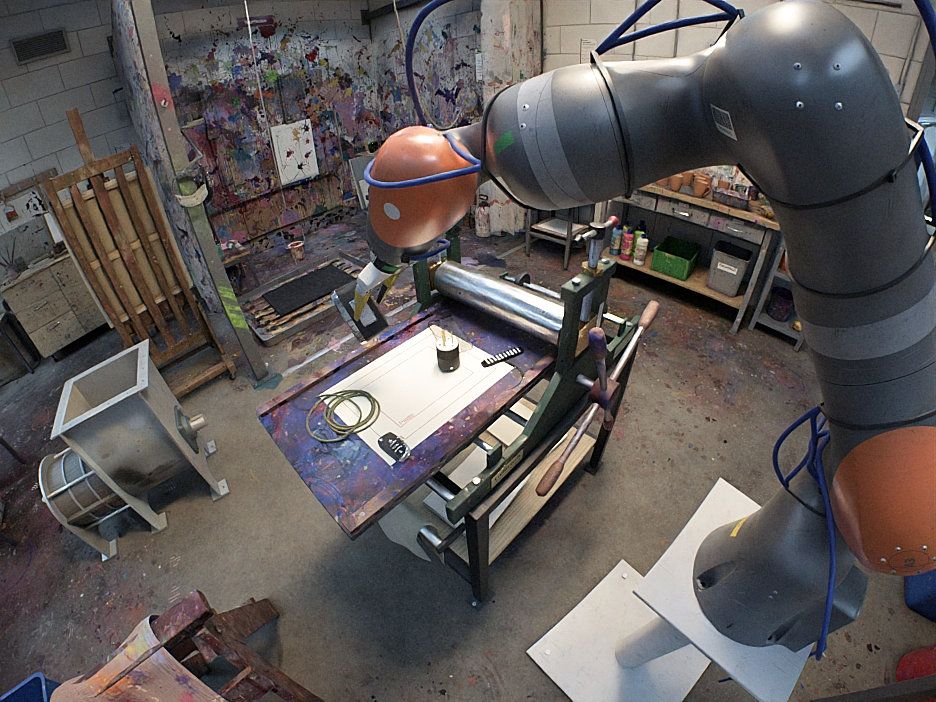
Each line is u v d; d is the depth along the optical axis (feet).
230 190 11.591
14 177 6.130
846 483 0.825
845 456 0.824
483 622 3.674
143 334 6.204
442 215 1.367
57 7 4.976
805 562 1.132
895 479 0.665
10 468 4.960
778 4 0.456
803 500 1.234
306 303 9.050
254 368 6.897
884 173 0.442
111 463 3.660
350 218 14.910
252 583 3.962
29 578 3.361
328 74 12.170
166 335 6.644
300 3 9.892
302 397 2.670
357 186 15.300
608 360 3.446
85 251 4.781
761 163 0.625
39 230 7.249
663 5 6.096
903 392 0.643
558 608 3.738
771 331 7.621
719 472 4.921
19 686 1.439
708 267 8.902
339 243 12.672
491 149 1.080
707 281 7.874
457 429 2.390
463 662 3.322
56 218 4.122
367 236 1.652
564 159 0.931
